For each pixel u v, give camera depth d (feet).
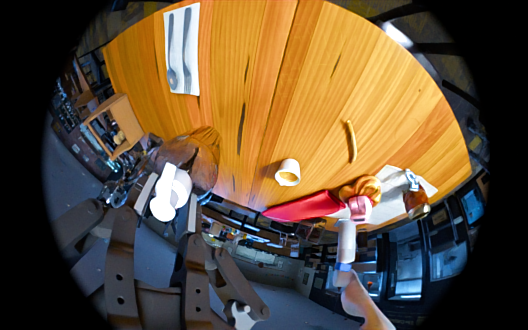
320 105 0.659
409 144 0.553
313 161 1.010
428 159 0.517
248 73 0.631
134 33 0.353
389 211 1.221
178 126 1.167
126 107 1.030
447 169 0.418
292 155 1.032
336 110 0.645
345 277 1.105
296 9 0.305
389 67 0.334
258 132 0.955
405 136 0.536
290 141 0.931
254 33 0.442
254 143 1.055
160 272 6.668
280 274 19.713
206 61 0.605
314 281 13.880
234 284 0.170
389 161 0.729
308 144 0.900
